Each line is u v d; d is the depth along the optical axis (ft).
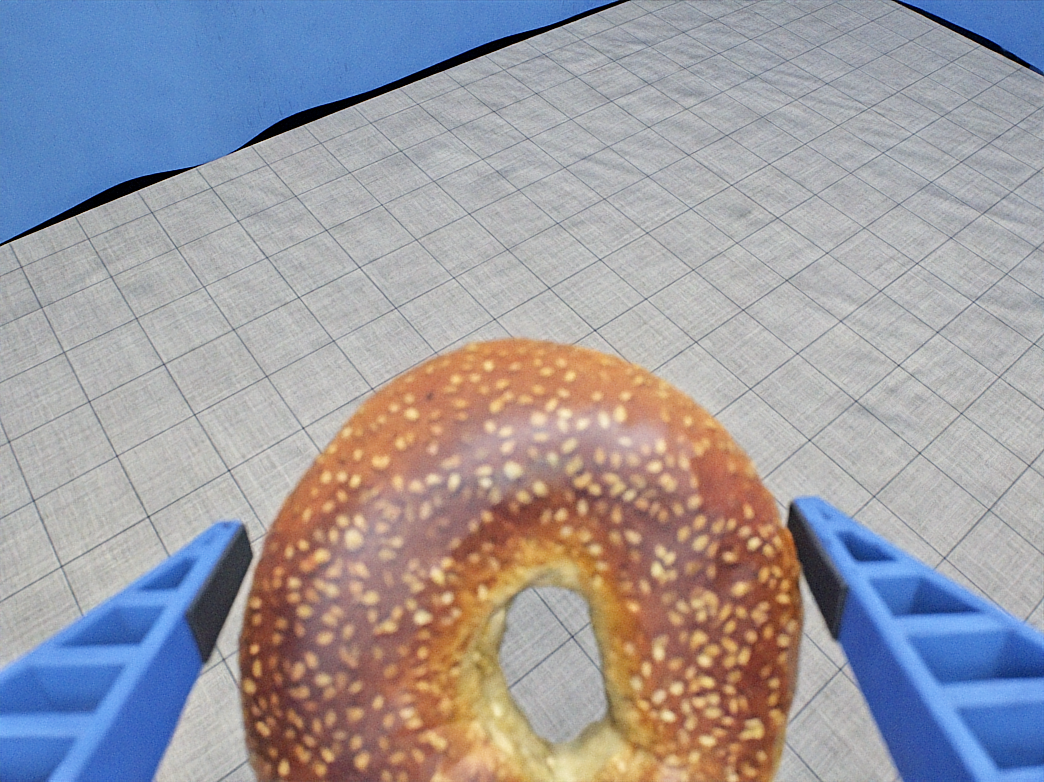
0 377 1.555
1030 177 2.107
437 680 0.351
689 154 2.104
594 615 0.380
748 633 0.349
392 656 0.343
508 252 1.835
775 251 1.873
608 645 0.372
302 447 1.478
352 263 1.794
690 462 0.358
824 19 2.622
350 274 1.771
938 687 0.271
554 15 2.503
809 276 1.823
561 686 1.220
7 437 1.467
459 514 0.349
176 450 1.464
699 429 0.373
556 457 0.352
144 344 1.622
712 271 1.821
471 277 1.779
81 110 1.757
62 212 1.872
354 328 1.670
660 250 1.859
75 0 1.579
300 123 2.347
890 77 2.403
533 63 2.366
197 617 0.347
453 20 2.277
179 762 1.129
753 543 0.356
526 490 0.351
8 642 1.227
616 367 0.384
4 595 1.274
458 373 0.376
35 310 1.671
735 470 0.367
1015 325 1.750
